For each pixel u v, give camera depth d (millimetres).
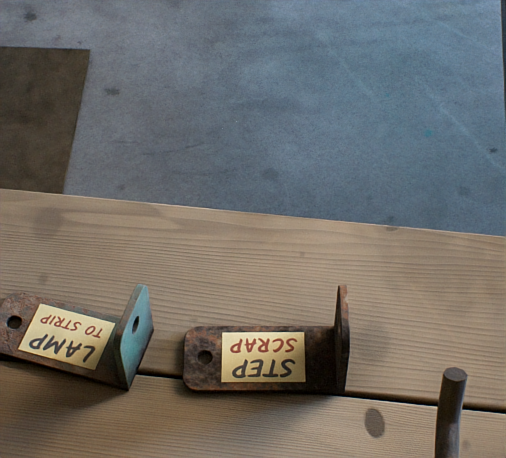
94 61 2215
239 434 802
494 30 2263
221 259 892
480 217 1984
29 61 2208
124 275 883
